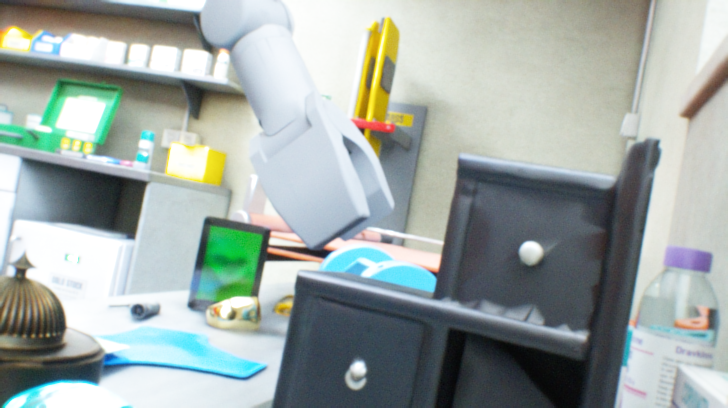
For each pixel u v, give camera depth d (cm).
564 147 273.1
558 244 41.1
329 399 44.7
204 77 294.4
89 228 284.5
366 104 274.7
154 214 256.9
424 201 287.1
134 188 327.6
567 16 277.4
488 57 284.9
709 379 34.3
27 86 350.6
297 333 45.7
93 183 308.9
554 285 40.9
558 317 40.6
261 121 62.1
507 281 41.8
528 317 41.2
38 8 353.0
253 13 64.2
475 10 288.3
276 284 140.0
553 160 273.9
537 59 279.2
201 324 82.4
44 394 27.4
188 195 277.3
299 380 45.6
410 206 288.7
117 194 326.4
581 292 40.4
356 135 63.0
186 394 53.1
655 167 38.3
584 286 40.3
